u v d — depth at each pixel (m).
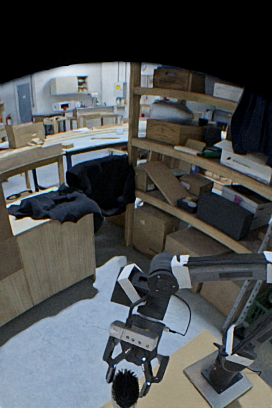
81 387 1.777
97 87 4.636
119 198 1.961
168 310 2.101
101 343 1.940
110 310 2.089
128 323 0.531
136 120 1.404
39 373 1.821
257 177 1.158
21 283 1.769
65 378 1.806
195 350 0.818
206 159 1.288
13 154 1.695
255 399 0.744
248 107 0.753
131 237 2.431
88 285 2.223
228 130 1.055
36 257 1.693
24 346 1.924
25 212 1.549
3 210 1.266
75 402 1.727
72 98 4.660
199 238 2.041
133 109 1.304
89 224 1.763
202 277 0.471
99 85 4.594
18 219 1.553
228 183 3.279
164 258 0.491
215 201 1.490
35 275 1.801
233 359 0.611
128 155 1.687
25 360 1.868
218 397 0.735
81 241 1.840
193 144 1.372
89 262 2.052
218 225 1.608
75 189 1.681
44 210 1.545
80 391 1.763
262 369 1.867
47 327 2.006
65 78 3.794
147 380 0.611
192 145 1.379
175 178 1.791
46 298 2.035
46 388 1.769
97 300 2.139
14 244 1.494
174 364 0.793
